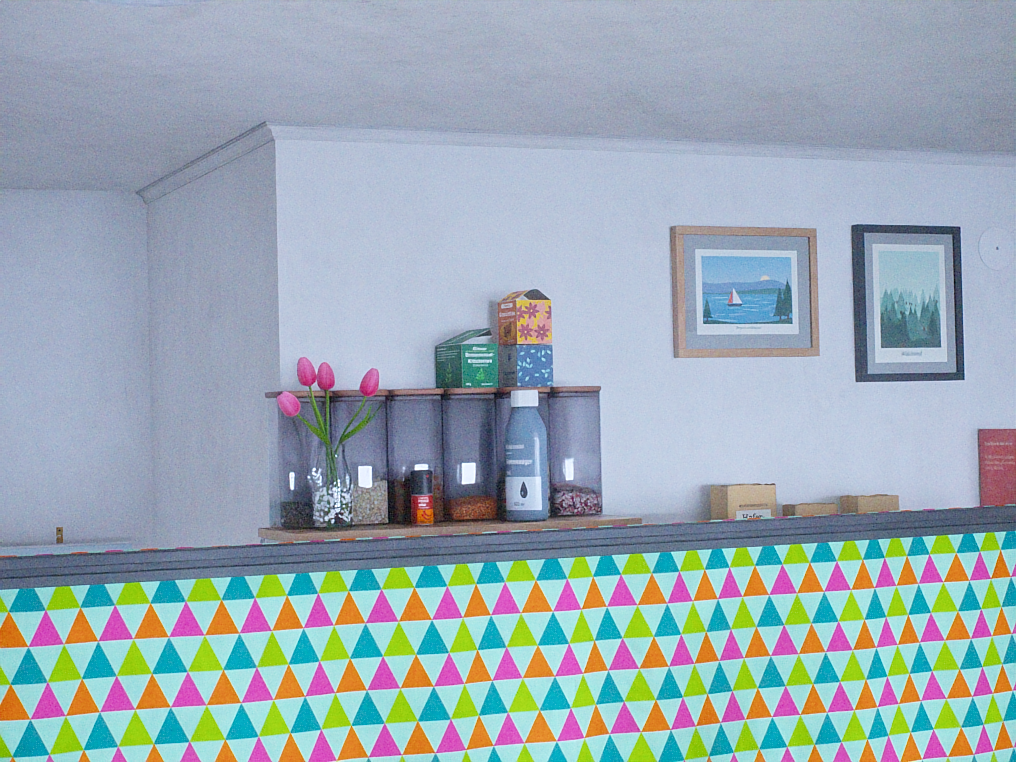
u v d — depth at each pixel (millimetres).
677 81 2887
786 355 3554
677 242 3469
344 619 2733
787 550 3029
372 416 3060
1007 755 3210
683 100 3065
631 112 3176
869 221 3660
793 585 3031
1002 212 3785
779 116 3254
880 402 3659
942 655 3152
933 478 3703
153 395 4057
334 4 2294
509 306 3259
